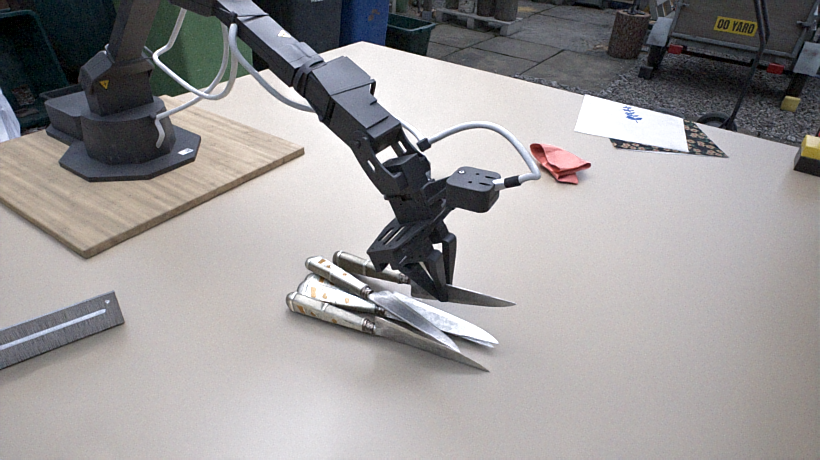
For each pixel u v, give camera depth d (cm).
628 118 120.1
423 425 49.5
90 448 45.6
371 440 47.9
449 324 58.9
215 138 95.5
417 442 48.0
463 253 72.9
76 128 88.2
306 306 59.2
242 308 61.2
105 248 68.6
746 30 390.0
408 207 56.6
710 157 105.1
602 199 88.1
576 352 58.5
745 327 63.6
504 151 101.7
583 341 60.0
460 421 50.1
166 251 69.3
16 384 50.6
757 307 66.9
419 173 55.2
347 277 61.9
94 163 83.2
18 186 77.8
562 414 51.5
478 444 48.2
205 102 113.5
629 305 65.8
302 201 81.8
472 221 79.9
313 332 58.7
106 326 56.7
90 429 47.1
